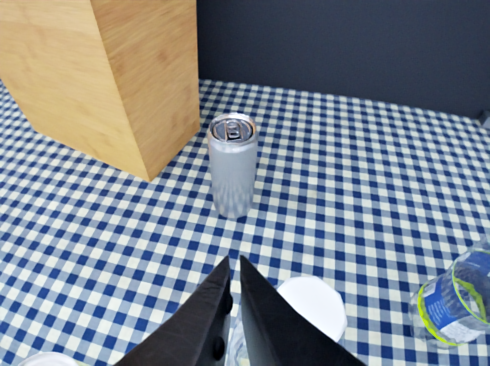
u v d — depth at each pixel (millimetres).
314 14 503
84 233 392
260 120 555
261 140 517
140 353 52
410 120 558
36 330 305
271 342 55
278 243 382
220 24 556
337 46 536
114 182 453
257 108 581
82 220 406
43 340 298
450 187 443
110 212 415
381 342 299
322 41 536
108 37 272
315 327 59
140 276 352
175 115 441
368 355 291
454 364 277
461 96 541
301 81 609
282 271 356
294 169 470
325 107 583
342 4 479
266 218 408
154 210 418
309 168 471
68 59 314
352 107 584
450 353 285
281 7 507
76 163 481
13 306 321
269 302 70
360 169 470
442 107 571
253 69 613
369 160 483
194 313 66
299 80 608
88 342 300
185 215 412
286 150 500
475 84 515
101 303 329
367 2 466
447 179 455
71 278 349
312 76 594
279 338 56
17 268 355
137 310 325
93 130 412
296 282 129
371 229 395
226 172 328
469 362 276
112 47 281
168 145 455
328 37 528
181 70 409
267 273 355
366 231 393
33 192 440
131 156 414
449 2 427
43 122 485
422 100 572
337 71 574
